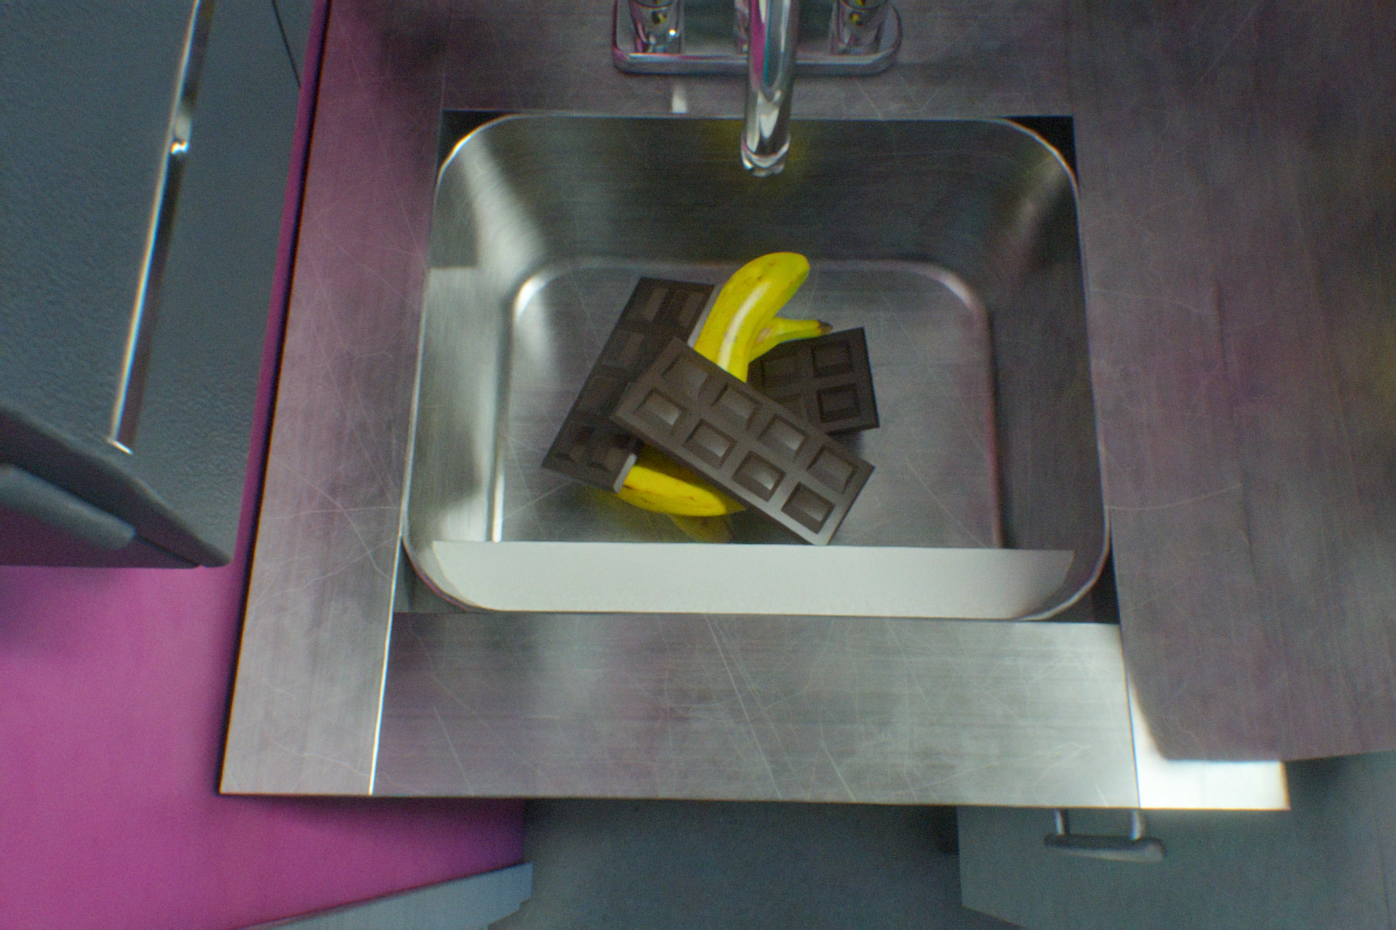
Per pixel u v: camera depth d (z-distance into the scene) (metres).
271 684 0.482
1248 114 0.505
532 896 1.262
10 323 0.152
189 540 0.223
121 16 0.179
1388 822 0.431
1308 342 0.451
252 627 0.489
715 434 0.566
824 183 0.616
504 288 0.664
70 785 0.370
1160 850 0.532
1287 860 0.508
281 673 0.483
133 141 0.184
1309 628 0.447
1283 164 0.473
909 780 0.468
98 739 0.387
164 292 0.195
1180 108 0.567
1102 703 0.478
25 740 0.345
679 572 0.530
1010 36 0.580
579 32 0.582
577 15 0.585
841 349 0.632
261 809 0.530
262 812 0.531
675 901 1.259
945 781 0.468
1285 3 0.470
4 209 0.150
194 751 0.460
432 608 0.526
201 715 0.466
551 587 0.528
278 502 0.506
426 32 0.583
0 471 0.175
